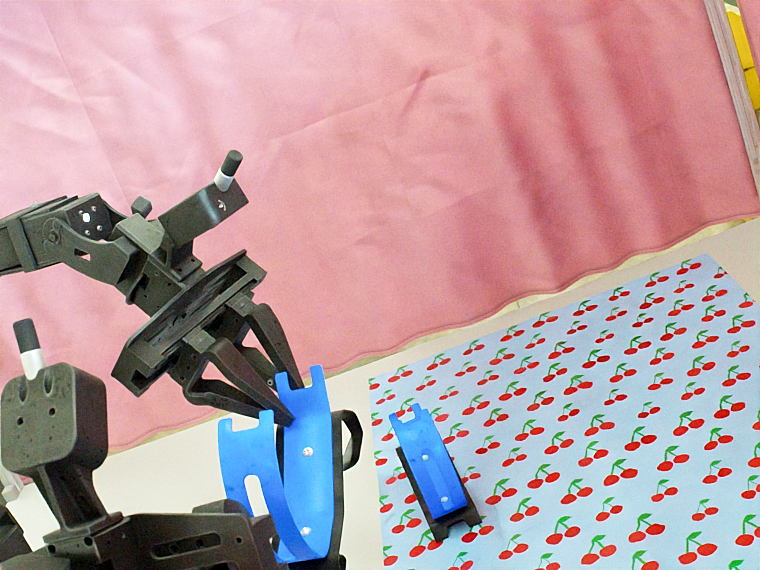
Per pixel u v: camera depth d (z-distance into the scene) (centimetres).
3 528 105.0
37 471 47.8
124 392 149.5
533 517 100.0
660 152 140.6
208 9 132.0
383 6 132.9
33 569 44.8
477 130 138.2
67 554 47.5
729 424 101.1
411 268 144.4
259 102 135.9
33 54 133.1
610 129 138.9
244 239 143.4
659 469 99.2
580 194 141.2
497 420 119.4
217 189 70.0
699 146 140.5
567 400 117.4
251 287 80.1
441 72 135.9
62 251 75.7
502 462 111.0
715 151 140.1
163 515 49.5
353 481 119.4
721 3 130.0
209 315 75.9
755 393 104.1
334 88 135.7
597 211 142.2
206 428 147.3
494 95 136.2
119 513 49.4
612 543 91.8
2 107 135.5
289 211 141.4
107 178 139.3
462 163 140.7
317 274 144.6
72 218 75.6
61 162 137.7
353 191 140.9
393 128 136.9
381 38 134.0
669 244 143.9
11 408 48.9
